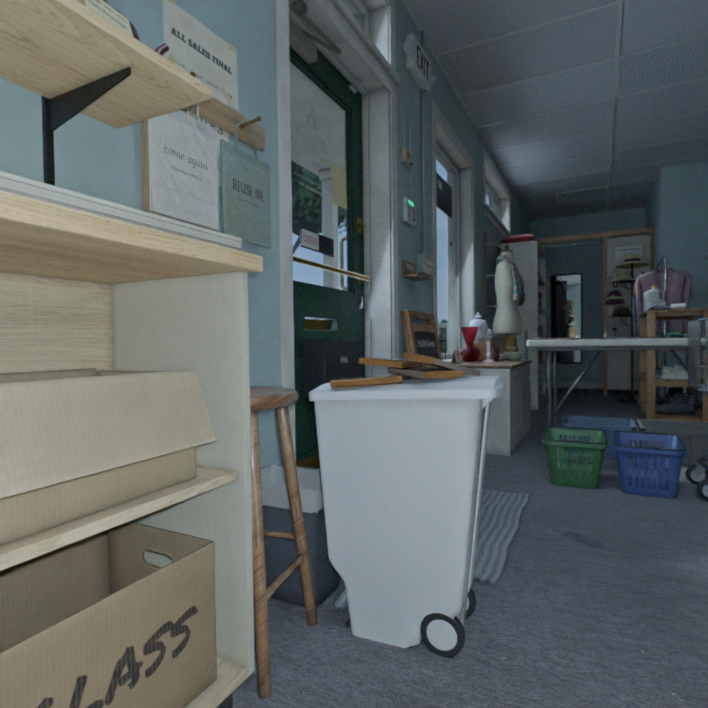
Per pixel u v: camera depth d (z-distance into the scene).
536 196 6.365
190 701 0.833
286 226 1.671
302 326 2.061
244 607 0.926
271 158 1.617
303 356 2.055
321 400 1.177
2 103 0.887
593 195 6.357
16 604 0.857
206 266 0.848
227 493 0.938
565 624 1.235
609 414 4.749
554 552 1.658
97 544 0.996
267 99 1.598
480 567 1.541
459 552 1.082
